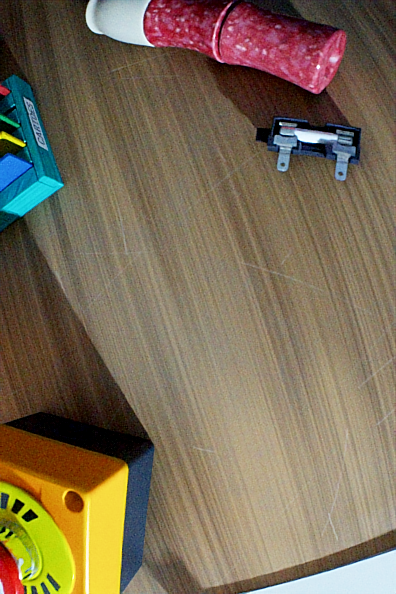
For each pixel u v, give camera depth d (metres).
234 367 0.178
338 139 0.138
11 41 0.165
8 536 0.135
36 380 0.203
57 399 0.202
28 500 0.139
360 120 0.143
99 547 0.149
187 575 0.206
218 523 0.195
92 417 0.199
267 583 0.196
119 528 0.166
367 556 0.182
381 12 0.123
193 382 0.184
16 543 0.136
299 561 0.190
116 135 0.167
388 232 0.152
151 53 0.153
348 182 0.151
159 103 0.159
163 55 0.153
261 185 0.159
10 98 0.156
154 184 0.169
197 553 0.202
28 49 0.164
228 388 0.181
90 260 0.183
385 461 0.171
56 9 0.155
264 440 0.182
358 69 0.136
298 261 0.163
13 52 0.166
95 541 0.145
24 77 0.169
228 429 0.184
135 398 0.192
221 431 0.185
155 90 0.158
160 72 0.155
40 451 0.155
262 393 0.178
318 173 0.153
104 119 0.166
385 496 0.174
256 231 0.164
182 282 0.176
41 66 0.166
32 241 0.188
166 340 0.183
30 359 0.201
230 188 0.162
